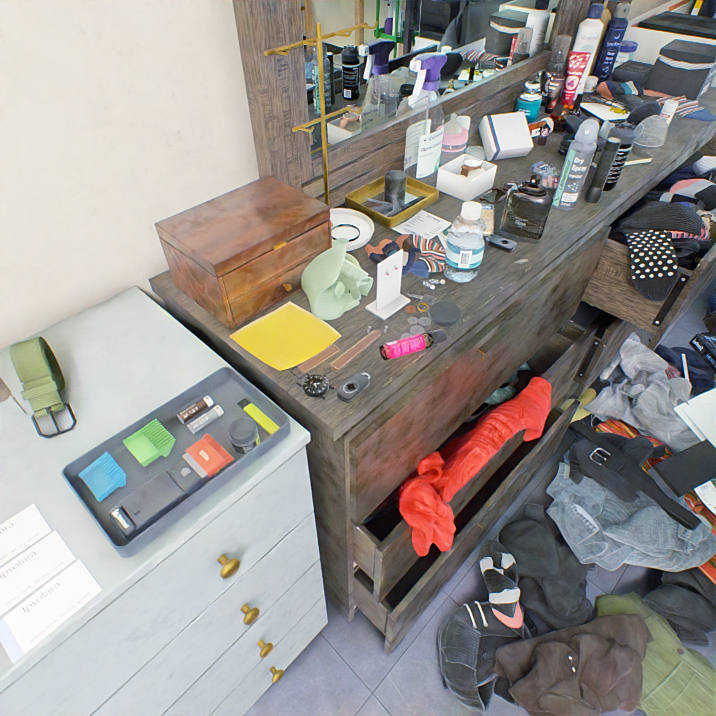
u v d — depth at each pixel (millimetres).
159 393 748
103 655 610
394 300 888
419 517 933
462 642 1226
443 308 863
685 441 1556
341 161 1084
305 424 807
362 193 1142
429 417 910
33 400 683
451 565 1267
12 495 635
